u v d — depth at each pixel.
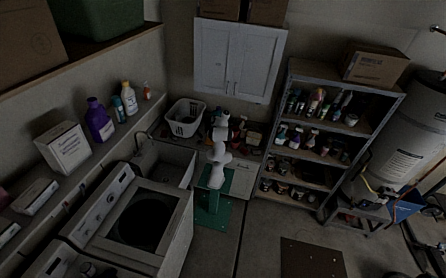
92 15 0.920
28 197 0.945
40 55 0.706
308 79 1.696
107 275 1.259
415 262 2.363
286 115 2.003
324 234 2.550
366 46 1.643
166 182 2.311
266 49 1.767
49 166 1.162
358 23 1.745
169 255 1.503
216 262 2.224
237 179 2.526
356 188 2.251
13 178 1.058
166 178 2.351
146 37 1.936
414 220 2.787
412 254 2.432
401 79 1.921
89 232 1.425
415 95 1.616
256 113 2.547
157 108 2.478
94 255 1.384
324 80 1.669
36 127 1.119
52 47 0.742
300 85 2.198
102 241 1.426
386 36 1.750
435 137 1.613
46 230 1.322
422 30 1.663
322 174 2.545
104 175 1.780
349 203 2.383
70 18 0.948
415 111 1.628
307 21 1.829
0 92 0.612
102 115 1.260
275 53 1.761
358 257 2.366
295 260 2.289
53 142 0.993
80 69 1.312
